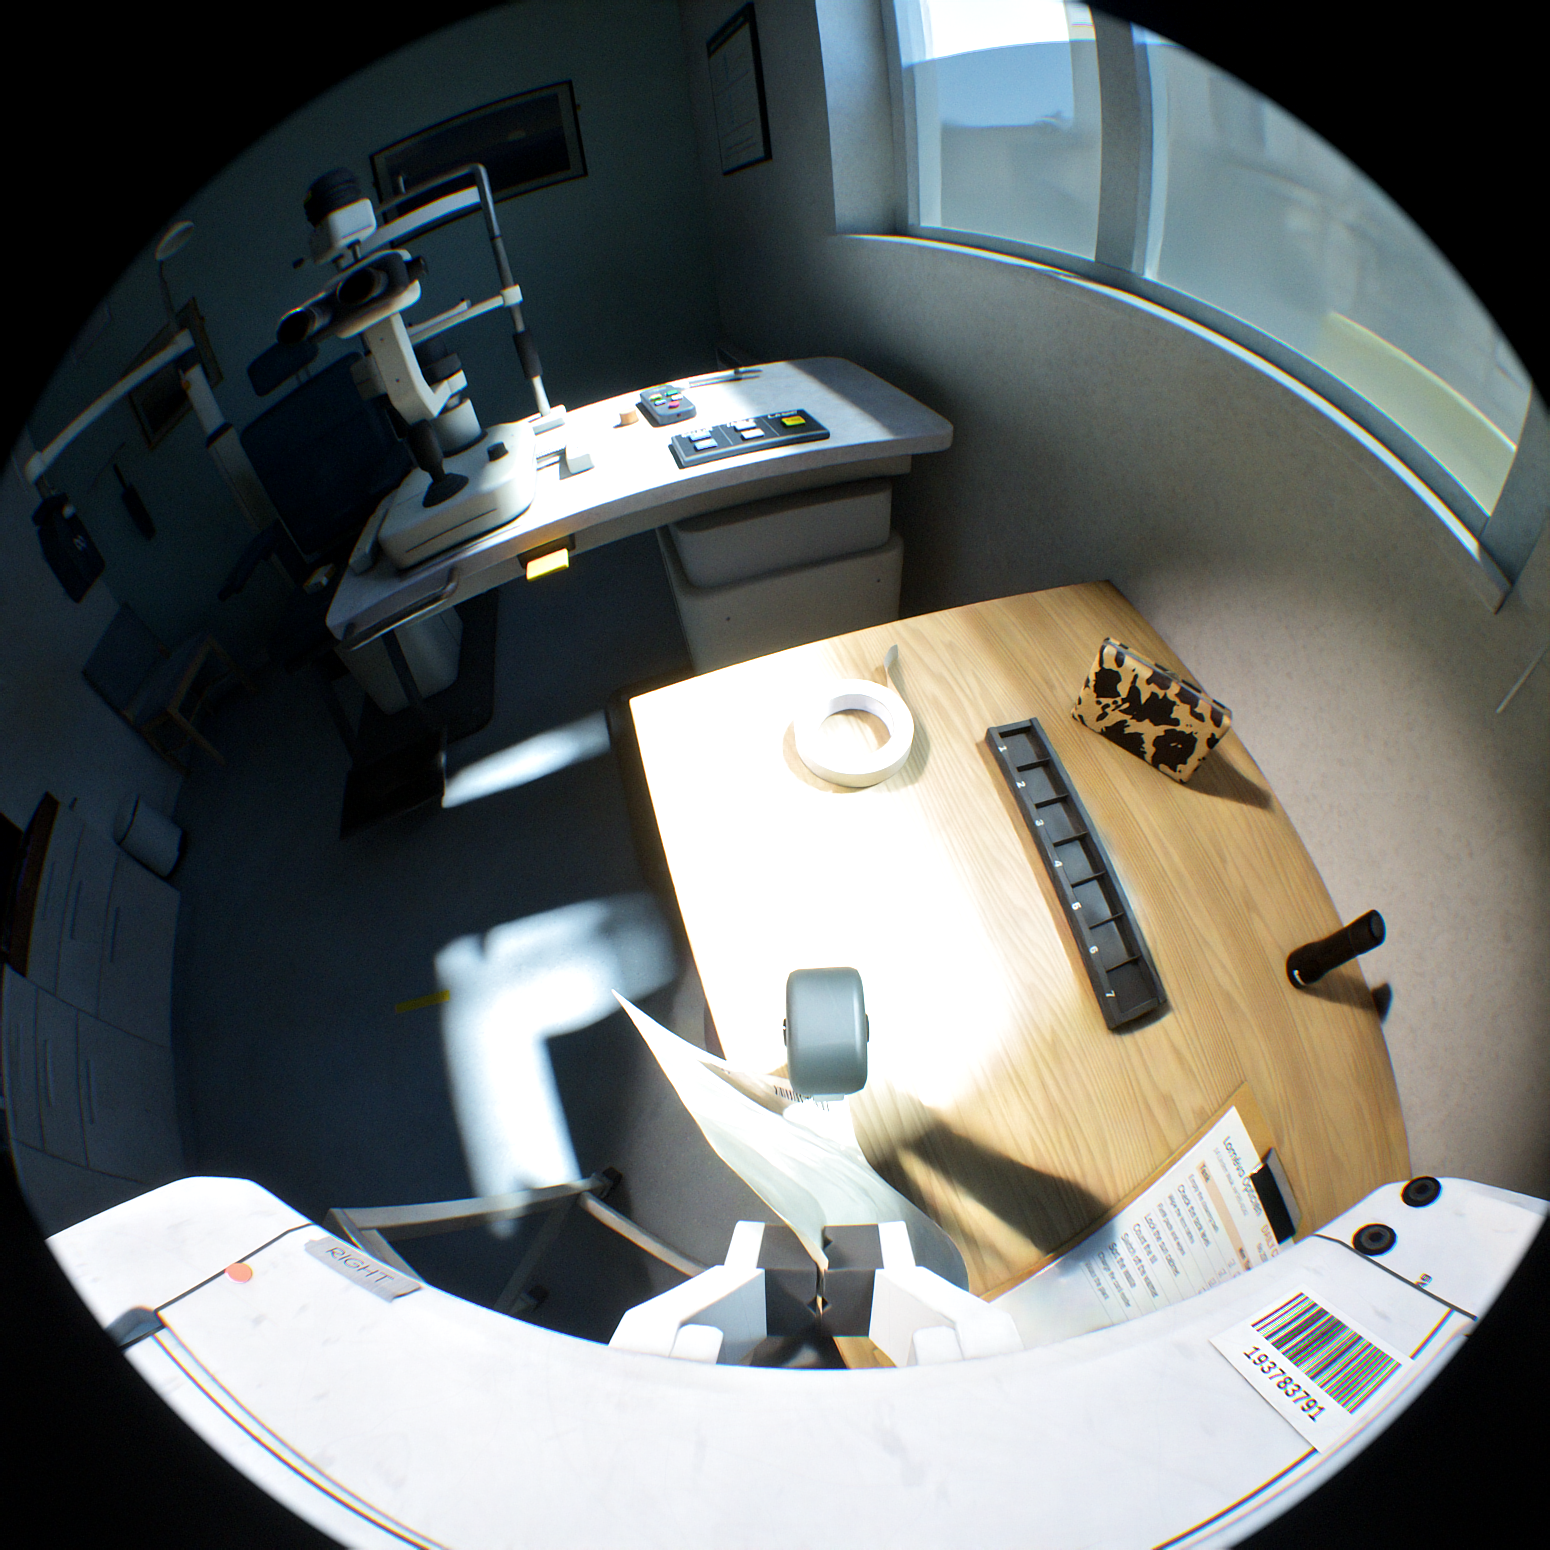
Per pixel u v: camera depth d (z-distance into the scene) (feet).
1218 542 1.271
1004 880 1.290
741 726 1.557
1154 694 1.232
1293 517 0.940
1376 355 0.469
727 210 3.291
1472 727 0.545
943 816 1.384
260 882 4.206
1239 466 1.040
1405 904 0.859
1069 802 1.343
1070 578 2.115
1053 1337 0.722
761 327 4.170
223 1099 2.981
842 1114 0.939
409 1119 3.129
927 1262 0.434
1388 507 0.601
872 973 1.211
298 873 4.228
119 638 3.325
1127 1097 1.004
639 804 4.212
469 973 3.709
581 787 4.437
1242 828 1.291
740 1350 0.196
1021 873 1.295
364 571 1.851
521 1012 3.560
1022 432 1.942
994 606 1.746
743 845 1.382
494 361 4.641
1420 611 0.630
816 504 2.332
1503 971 0.440
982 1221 0.915
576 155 2.497
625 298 4.573
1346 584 0.854
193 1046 3.219
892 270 2.023
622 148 2.603
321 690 3.755
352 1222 0.916
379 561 1.868
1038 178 1.132
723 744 1.531
